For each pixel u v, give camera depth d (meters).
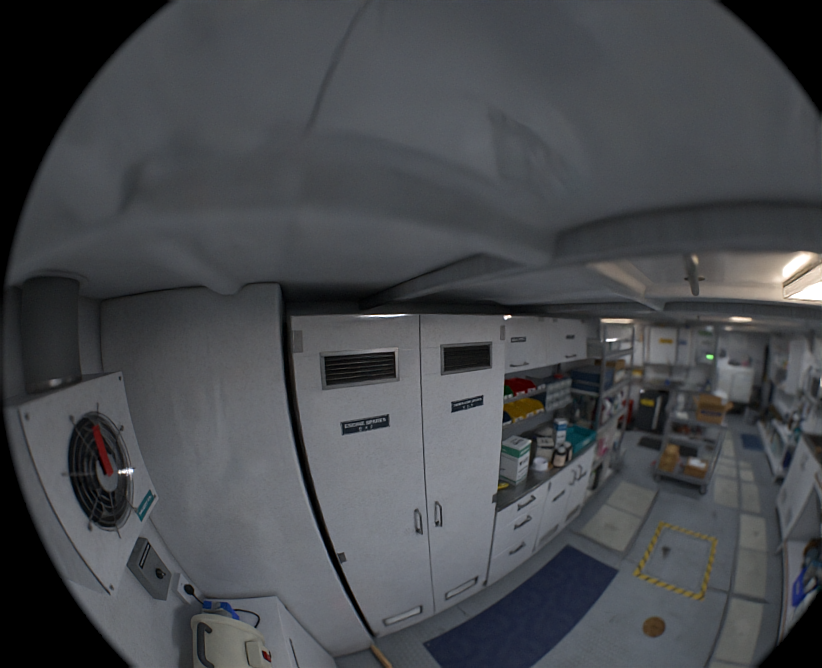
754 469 1.344
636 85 0.053
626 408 2.292
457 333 0.902
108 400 0.177
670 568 0.912
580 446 1.627
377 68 0.067
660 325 3.277
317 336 0.643
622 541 1.412
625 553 1.269
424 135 0.129
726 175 0.079
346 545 0.706
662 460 2.077
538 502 1.346
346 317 0.685
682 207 0.156
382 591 0.792
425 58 0.064
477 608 1.082
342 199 0.161
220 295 0.465
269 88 0.060
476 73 0.074
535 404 1.782
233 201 0.116
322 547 0.637
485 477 1.054
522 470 1.331
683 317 1.564
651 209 0.183
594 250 0.257
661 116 0.066
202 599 0.306
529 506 1.292
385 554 0.796
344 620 0.660
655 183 0.137
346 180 0.156
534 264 0.334
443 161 0.159
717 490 1.444
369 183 0.166
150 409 0.349
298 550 0.588
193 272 0.245
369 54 0.057
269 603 0.448
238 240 0.252
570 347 1.693
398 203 0.185
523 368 1.399
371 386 0.742
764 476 1.113
